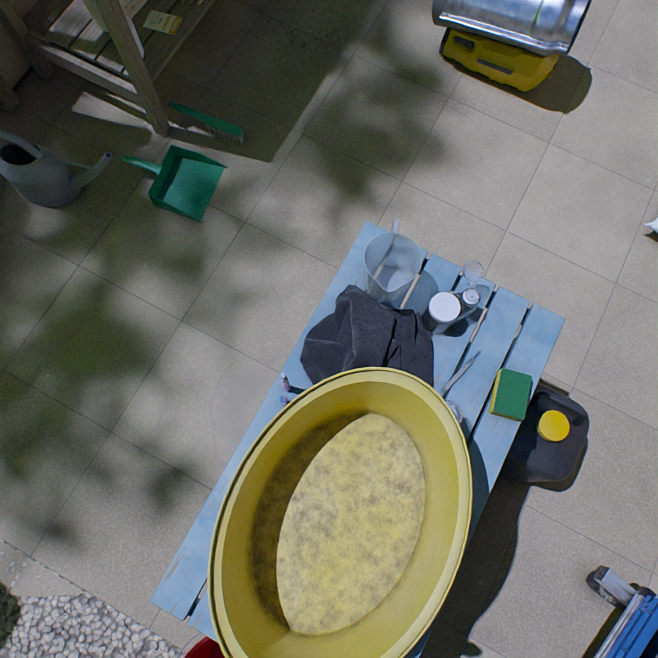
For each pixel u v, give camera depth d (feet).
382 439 3.650
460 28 6.245
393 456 3.621
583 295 5.948
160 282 5.882
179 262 5.950
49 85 6.542
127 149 6.324
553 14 5.601
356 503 3.534
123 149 6.323
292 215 6.137
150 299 5.826
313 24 6.877
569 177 6.350
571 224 6.182
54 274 5.881
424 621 2.831
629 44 6.900
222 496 3.541
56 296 5.817
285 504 3.523
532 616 5.061
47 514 5.211
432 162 6.364
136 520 5.214
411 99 6.599
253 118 6.476
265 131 6.430
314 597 3.377
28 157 5.983
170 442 5.421
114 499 5.262
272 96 6.568
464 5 5.938
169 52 5.923
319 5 6.963
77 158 6.278
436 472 3.368
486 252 6.064
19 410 5.475
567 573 5.169
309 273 5.948
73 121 6.412
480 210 6.205
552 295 5.940
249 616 3.092
